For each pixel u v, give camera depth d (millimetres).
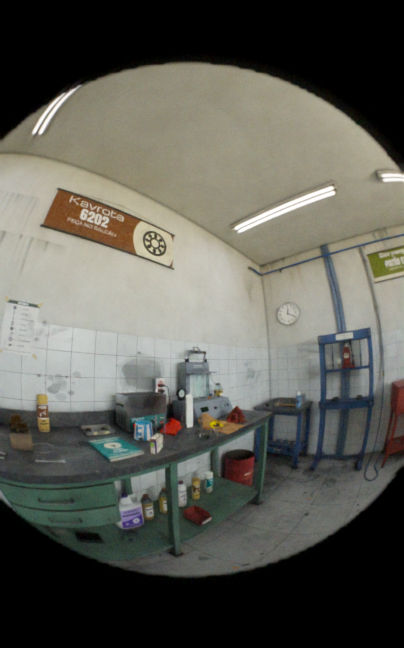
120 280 1396
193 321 1830
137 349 1401
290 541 540
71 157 1090
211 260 2185
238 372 2181
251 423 1176
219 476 1714
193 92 661
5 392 758
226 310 2210
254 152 1165
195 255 2012
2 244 829
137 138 1049
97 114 747
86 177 1271
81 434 873
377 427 1425
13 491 288
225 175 1439
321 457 1709
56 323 1049
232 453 1844
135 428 928
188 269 1903
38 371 926
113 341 1288
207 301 2013
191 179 1498
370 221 1598
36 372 917
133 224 1535
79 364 1105
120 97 637
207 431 1067
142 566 388
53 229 1077
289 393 2430
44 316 1003
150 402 1111
